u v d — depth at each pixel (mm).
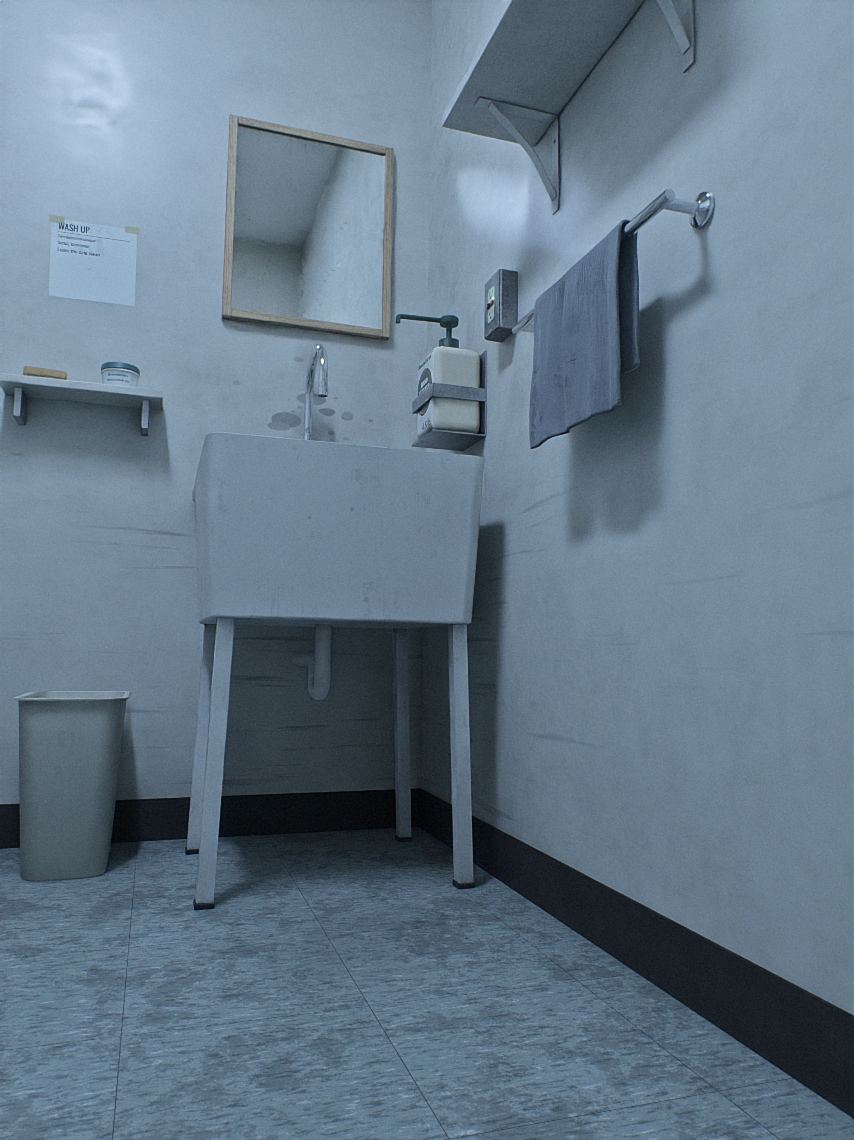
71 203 2039
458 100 1525
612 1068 916
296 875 1682
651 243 1246
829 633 885
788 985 913
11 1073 886
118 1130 784
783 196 980
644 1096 859
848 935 844
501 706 1705
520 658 1627
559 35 1361
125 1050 940
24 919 1386
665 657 1167
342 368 2219
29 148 2020
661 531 1189
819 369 915
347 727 2140
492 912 1461
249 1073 893
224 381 2118
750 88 1045
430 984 1140
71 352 2009
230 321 2136
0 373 1854
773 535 972
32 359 1980
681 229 1174
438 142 2281
